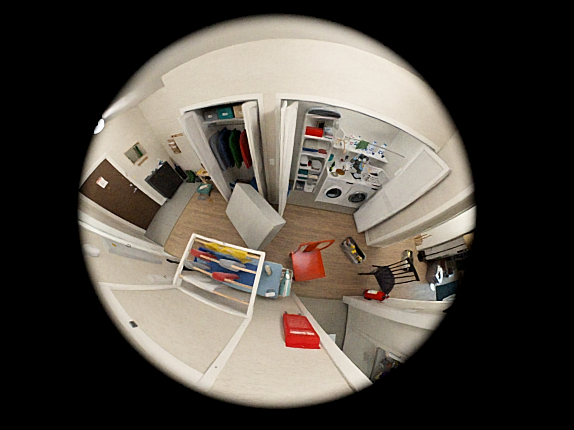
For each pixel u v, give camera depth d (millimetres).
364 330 886
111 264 303
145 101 1095
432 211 787
